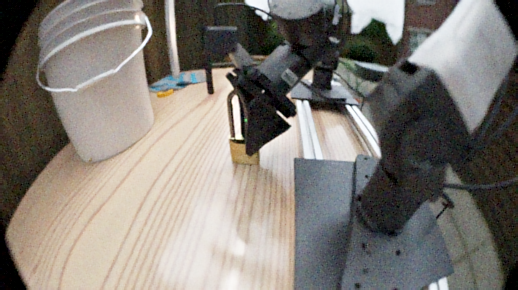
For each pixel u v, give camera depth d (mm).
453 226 743
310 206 185
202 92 620
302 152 284
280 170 285
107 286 108
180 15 1068
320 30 159
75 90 176
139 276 134
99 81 212
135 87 310
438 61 58
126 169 277
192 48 1418
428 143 75
